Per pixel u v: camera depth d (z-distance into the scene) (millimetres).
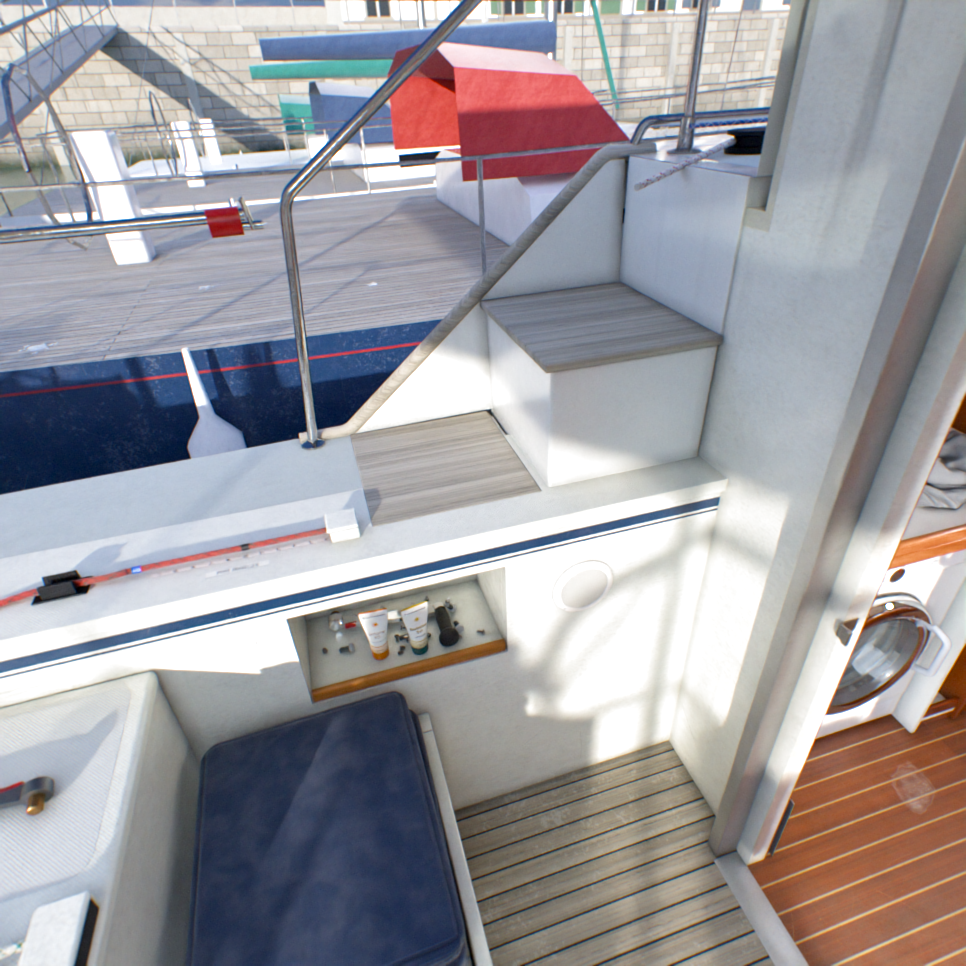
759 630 1285
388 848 1012
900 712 1835
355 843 1021
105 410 2493
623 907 1461
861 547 984
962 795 1660
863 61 829
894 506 920
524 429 1369
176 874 1047
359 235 4180
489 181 3850
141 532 1207
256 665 1182
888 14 786
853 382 938
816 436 1029
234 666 1167
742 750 1327
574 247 1487
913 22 759
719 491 1300
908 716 1810
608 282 1554
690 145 1388
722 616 1409
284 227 1208
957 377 809
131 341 2556
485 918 1453
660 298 1391
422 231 4193
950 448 1459
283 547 1148
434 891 958
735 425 1229
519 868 1540
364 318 2680
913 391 846
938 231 723
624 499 1239
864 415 856
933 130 758
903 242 755
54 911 750
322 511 1243
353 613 1513
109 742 986
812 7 888
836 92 875
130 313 2887
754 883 1494
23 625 1005
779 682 1177
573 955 1387
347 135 1163
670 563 1395
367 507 1249
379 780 1110
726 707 1471
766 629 1262
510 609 1316
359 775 1119
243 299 3009
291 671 1218
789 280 1021
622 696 1623
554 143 3241
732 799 1409
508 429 1496
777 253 1035
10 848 855
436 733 1465
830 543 988
